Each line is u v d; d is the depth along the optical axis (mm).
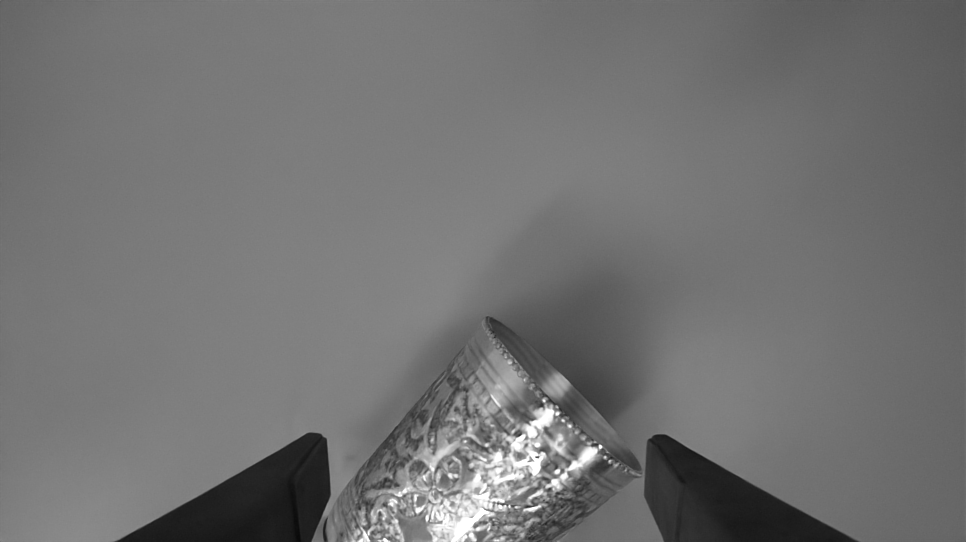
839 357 296
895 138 316
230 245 317
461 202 317
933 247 304
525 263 310
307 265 313
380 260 313
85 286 315
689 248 309
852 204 310
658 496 135
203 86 335
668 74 326
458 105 327
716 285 305
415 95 329
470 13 337
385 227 316
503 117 324
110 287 315
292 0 343
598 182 316
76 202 325
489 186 318
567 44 331
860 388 292
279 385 302
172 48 341
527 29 334
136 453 297
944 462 283
